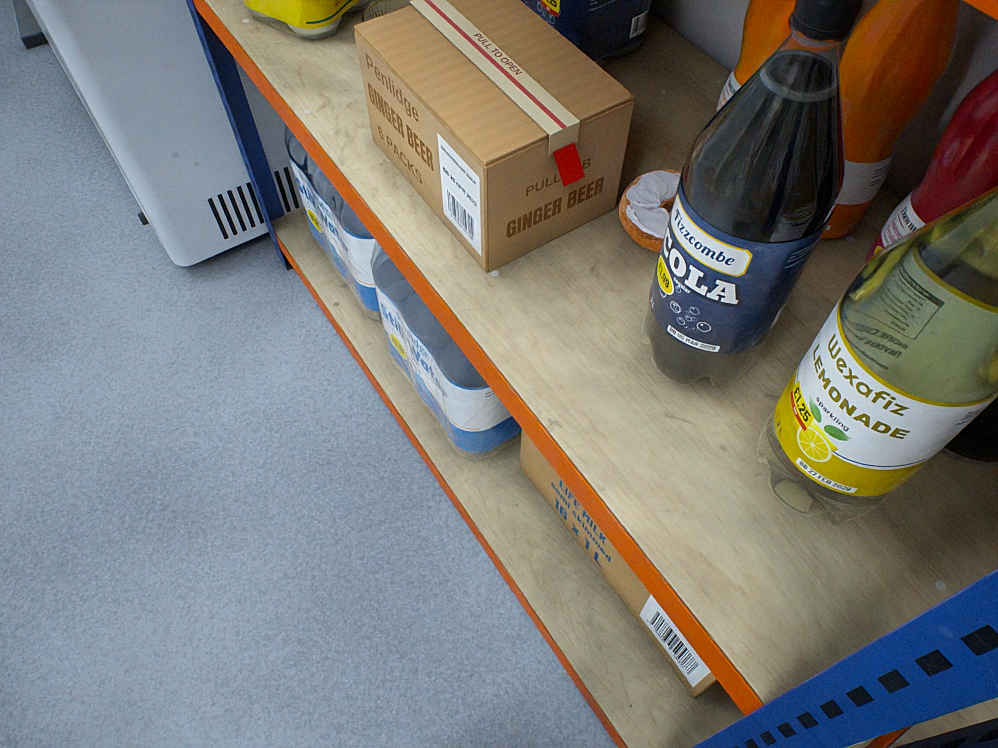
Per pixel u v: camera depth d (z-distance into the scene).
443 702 1.021
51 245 1.475
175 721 1.007
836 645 0.514
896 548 0.552
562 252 0.709
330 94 0.837
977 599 0.274
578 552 1.034
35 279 1.427
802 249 0.483
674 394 0.624
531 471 1.062
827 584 0.537
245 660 1.050
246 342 1.349
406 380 1.187
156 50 1.078
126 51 1.056
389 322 1.079
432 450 1.119
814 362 0.471
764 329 0.558
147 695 1.025
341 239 1.140
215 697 1.024
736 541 0.554
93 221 1.511
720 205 0.463
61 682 1.034
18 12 1.763
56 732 0.999
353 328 1.242
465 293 0.682
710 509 0.568
